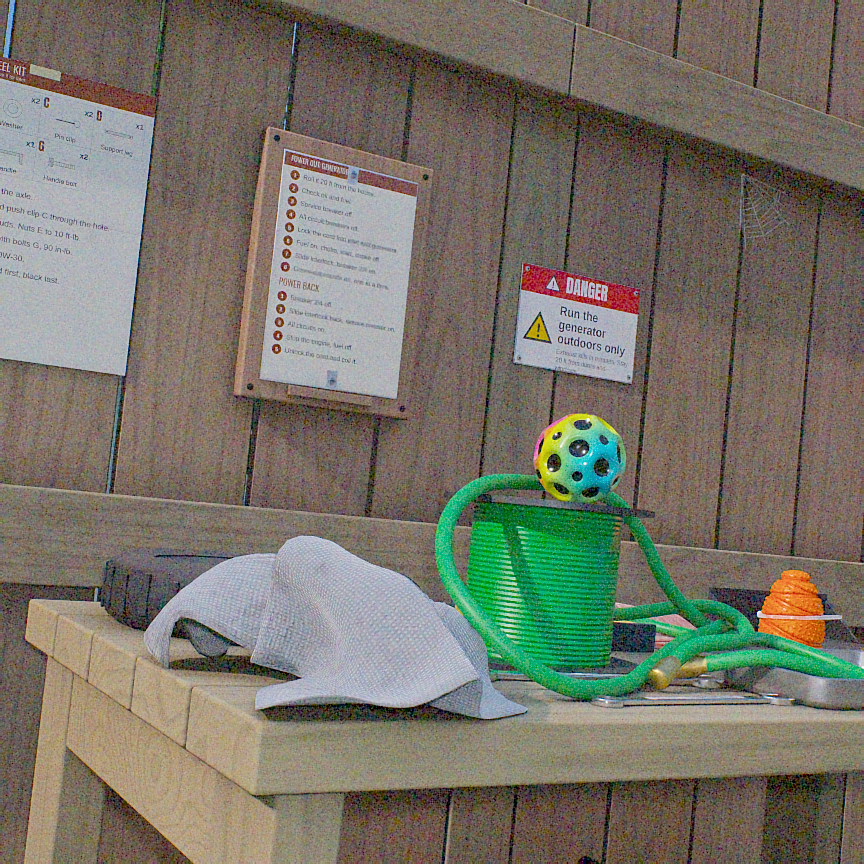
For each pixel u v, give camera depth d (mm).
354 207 1268
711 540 1555
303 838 603
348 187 1264
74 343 1140
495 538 890
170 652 780
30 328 1120
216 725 621
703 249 1549
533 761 656
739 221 1581
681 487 1529
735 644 877
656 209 1508
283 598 697
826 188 1650
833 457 1673
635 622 1185
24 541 1080
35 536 1085
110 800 1159
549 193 1424
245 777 580
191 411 1201
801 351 1640
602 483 882
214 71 1213
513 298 1397
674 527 1523
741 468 1583
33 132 1121
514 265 1398
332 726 595
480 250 1376
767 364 1607
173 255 1192
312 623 697
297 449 1259
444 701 626
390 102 1316
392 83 1318
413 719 622
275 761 579
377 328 1282
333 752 595
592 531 881
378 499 1309
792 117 1576
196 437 1203
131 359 1170
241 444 1228
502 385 1389
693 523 1539
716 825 1559
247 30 1232
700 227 1546
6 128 1109
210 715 629
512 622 874
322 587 670
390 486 1316
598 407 1461
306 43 1265
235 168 1225
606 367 1464
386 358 1287
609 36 1421
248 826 620
